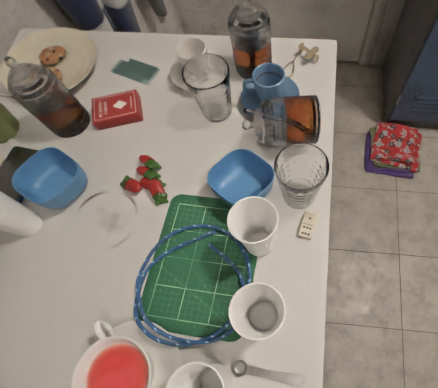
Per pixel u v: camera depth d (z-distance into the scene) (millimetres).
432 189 1287
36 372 403
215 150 514
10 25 616
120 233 467
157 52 598
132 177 501
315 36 1430
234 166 484
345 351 1080
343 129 1408
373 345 1083
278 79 517
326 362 1069
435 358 1062
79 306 431
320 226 460
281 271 438
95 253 457
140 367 354
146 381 348
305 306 420
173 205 478
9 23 614
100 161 514
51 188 493
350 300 1140
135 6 1044
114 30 857
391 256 1193
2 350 414
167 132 530
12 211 419
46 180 495
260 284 334
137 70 583
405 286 1151
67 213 482
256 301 413
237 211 376
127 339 351
